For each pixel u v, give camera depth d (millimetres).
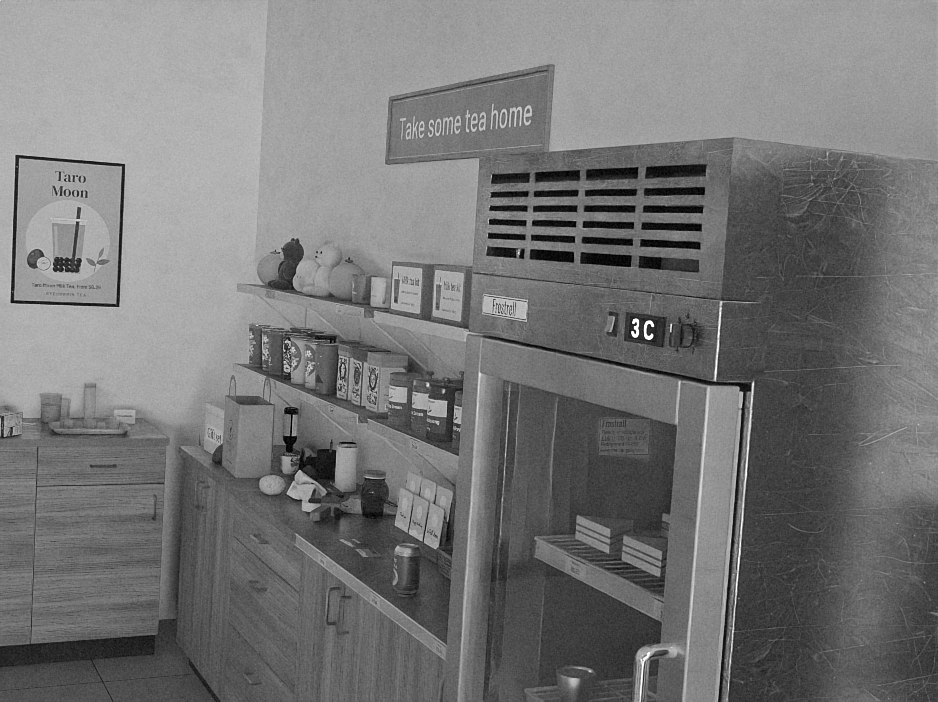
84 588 5126
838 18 2393
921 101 2202
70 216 5461
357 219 4656
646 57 2973
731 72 2683
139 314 5634
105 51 5462
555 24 3365
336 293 4272
